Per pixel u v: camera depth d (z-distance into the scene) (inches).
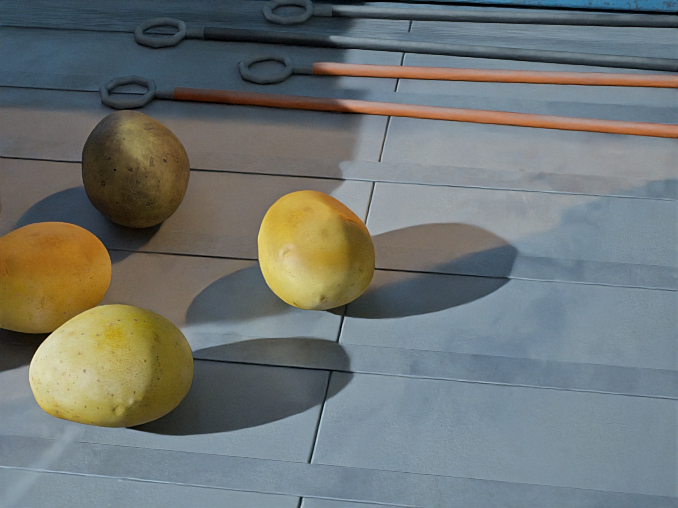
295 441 29.16
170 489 28.12
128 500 27.90
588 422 29.42
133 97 41.21
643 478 28.05
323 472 28.32
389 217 35.80
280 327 32.26
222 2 46.27
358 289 31.51
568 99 40.49
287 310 32.77
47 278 30.53
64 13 45.89
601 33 43.80
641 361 30.97
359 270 31.31
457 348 31.49
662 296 32.85
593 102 40.31
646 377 30.44
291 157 38.16
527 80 41.12
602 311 32.45
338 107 39.99
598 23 44.02
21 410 30.16
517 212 35.84
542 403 29.93
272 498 27.85
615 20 43.91
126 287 33.65
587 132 38.97
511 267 33.82
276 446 29.06
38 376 28.25
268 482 28.13
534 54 42.13
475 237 34.99
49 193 37.10
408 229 35.34
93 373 27.84
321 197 32.42
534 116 39.03
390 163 37.79
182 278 33.89
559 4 45.02
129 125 34.48
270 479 28.20
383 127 39.46
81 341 28.17
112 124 34.63
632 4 44.62
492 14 44.31
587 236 34.90
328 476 28.22
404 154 38.26
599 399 29.99
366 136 39.08
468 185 36.81
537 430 29.26
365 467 28.49
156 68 42.64
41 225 31.55
